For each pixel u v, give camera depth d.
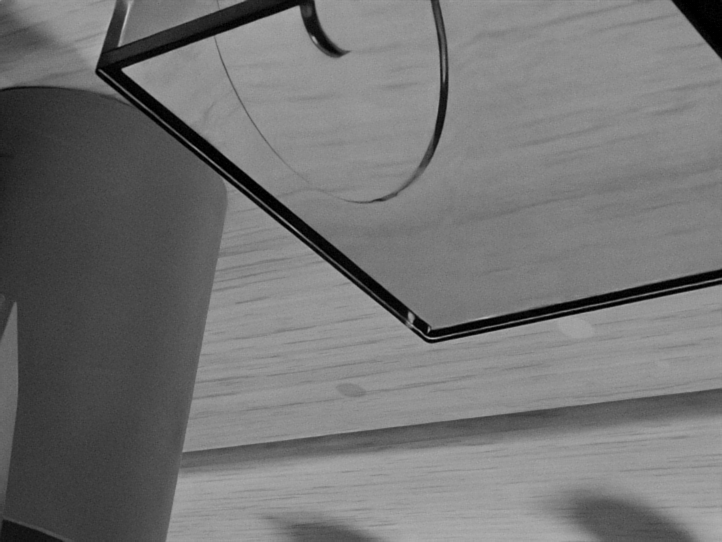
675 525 0.525
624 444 0.488
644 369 0.453
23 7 0.372
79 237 0.374
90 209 0.378
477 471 0.518
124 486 0.360
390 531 0.565
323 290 0.447
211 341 0.480
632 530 0.533
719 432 0.473
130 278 0.376
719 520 0.518
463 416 0.492
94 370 0.363
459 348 0.460
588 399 0.471
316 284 0.445
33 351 0.359
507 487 0.524
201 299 0.396
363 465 0.528
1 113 0.392
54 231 0.373
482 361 0.463
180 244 0.389
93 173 0.382
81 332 0.365
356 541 0.576
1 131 0.389
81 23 0.373
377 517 0.558
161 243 0.385
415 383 0.480
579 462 0.502
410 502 0.544
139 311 0.375
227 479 0.553
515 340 0.452
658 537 0.534
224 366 0.491
